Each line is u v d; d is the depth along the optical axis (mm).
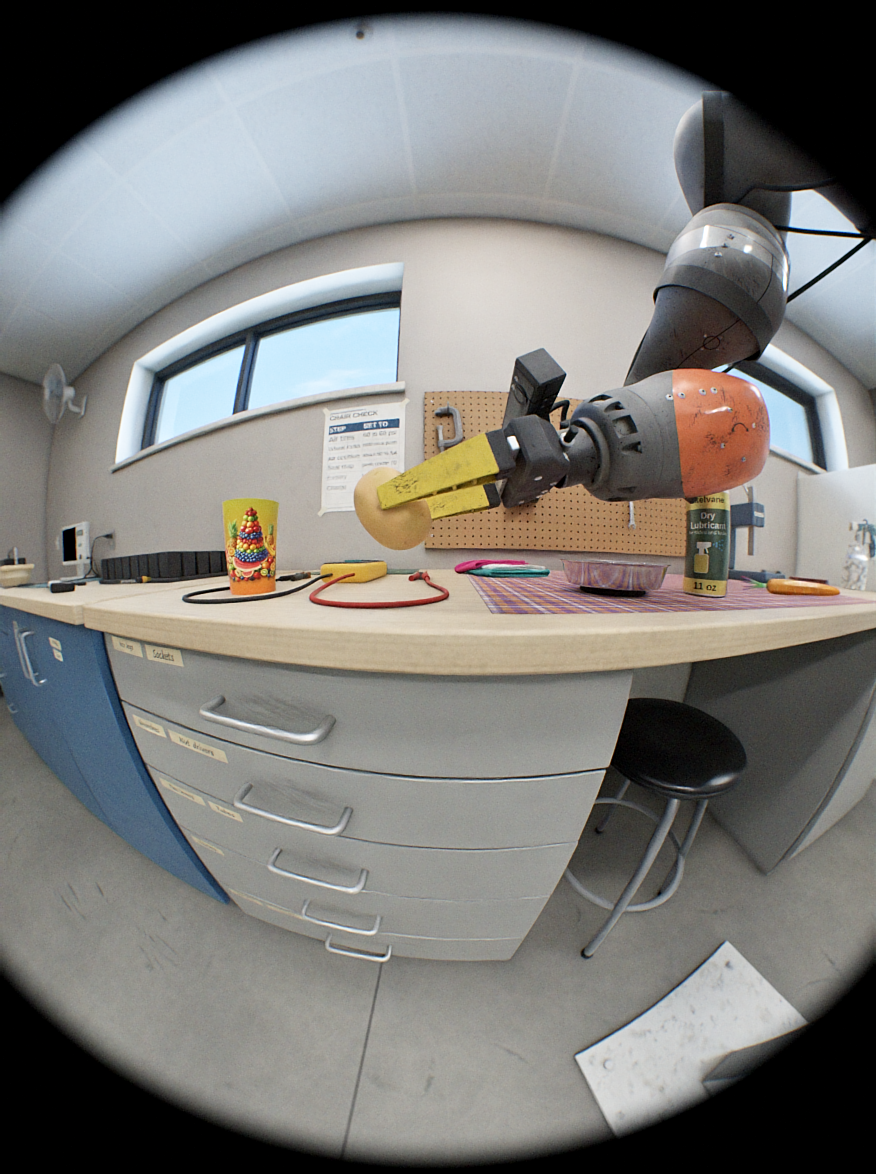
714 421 128
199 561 598
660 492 182
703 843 471
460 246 687
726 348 131
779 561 757
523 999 215
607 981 207
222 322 853
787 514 719
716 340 130
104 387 877
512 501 234
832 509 510
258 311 861
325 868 250
